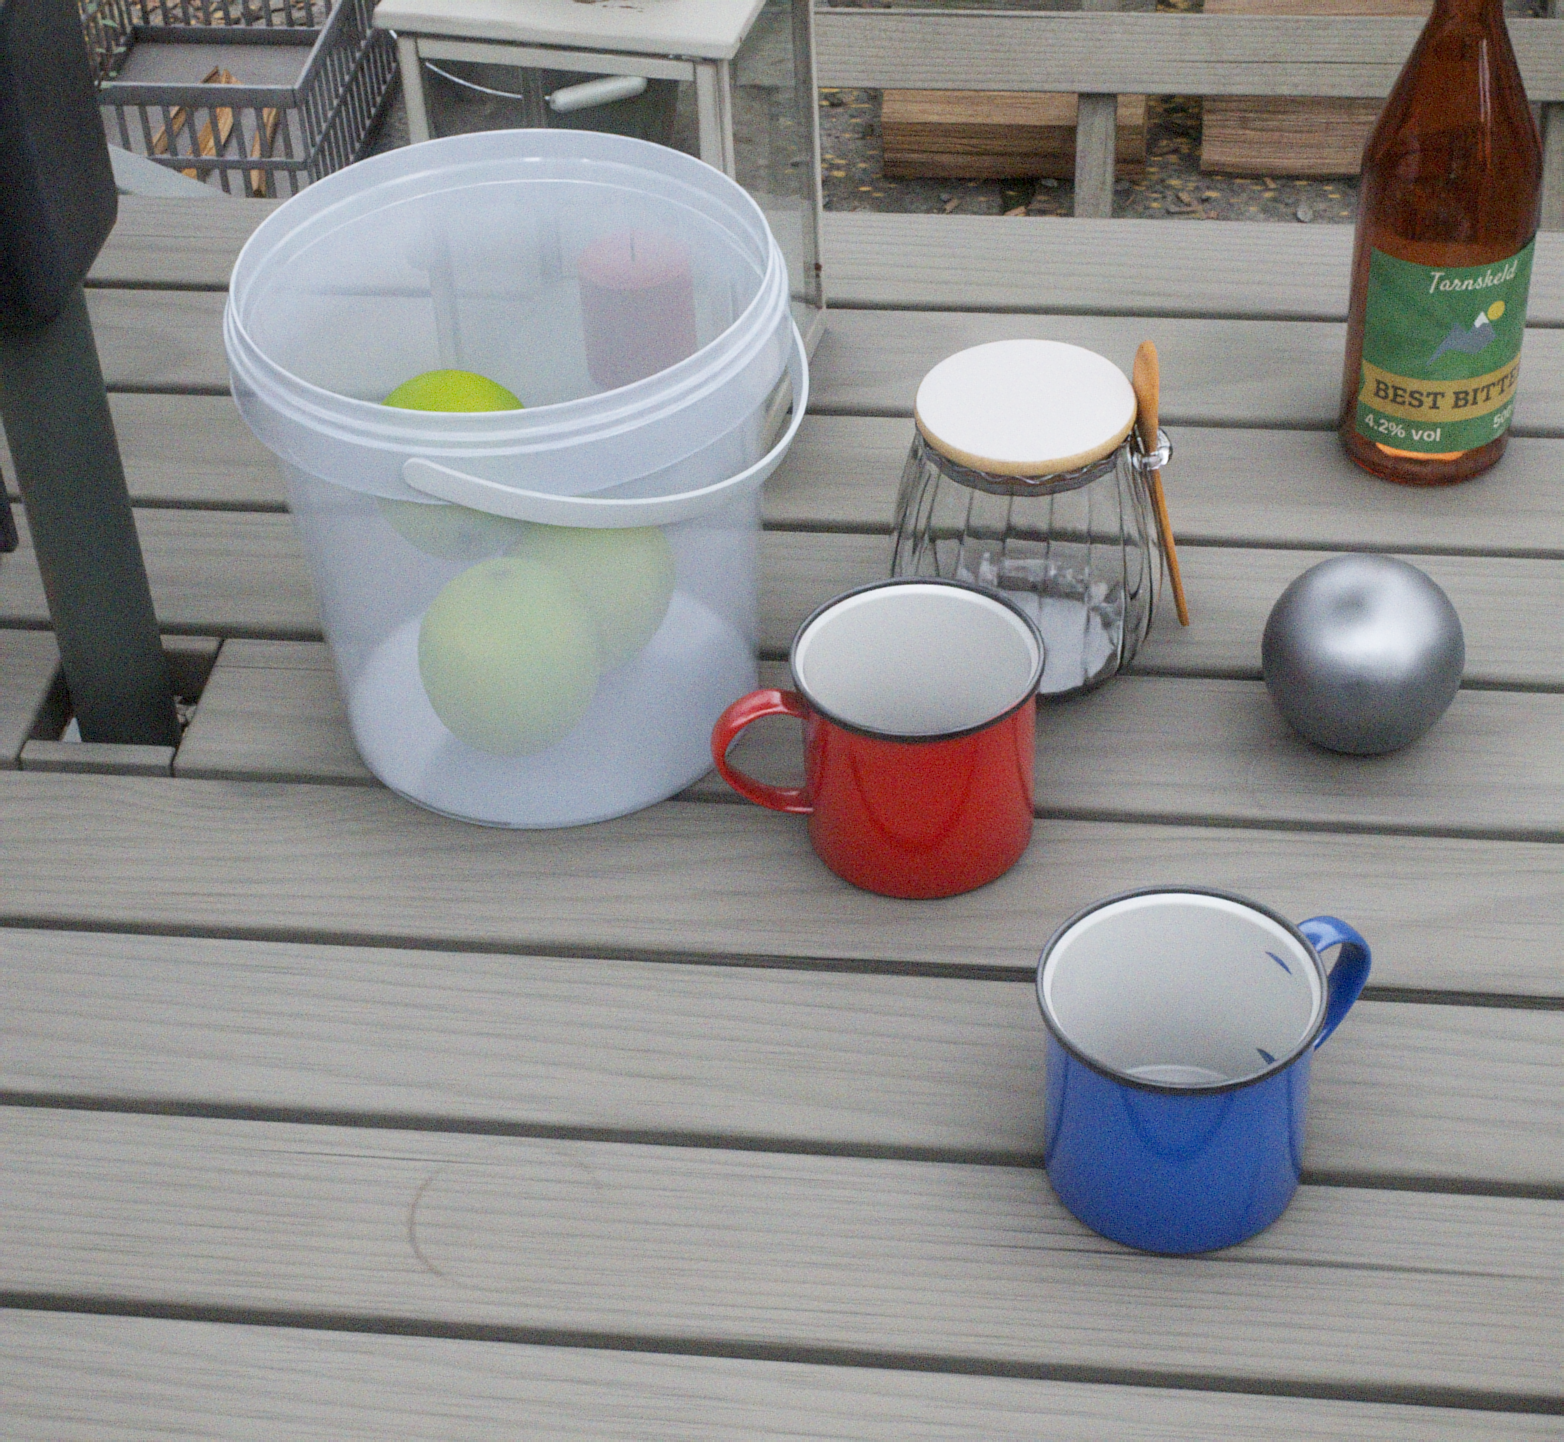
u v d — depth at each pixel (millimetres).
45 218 1019
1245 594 1217
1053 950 958
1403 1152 991
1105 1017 999
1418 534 1242
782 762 1152
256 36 3195
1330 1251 962
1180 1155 931
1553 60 2692
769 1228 979
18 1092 1042
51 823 1144
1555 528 1241
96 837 1137
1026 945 1072
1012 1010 1048
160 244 1459
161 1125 1025
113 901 1110
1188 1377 932
